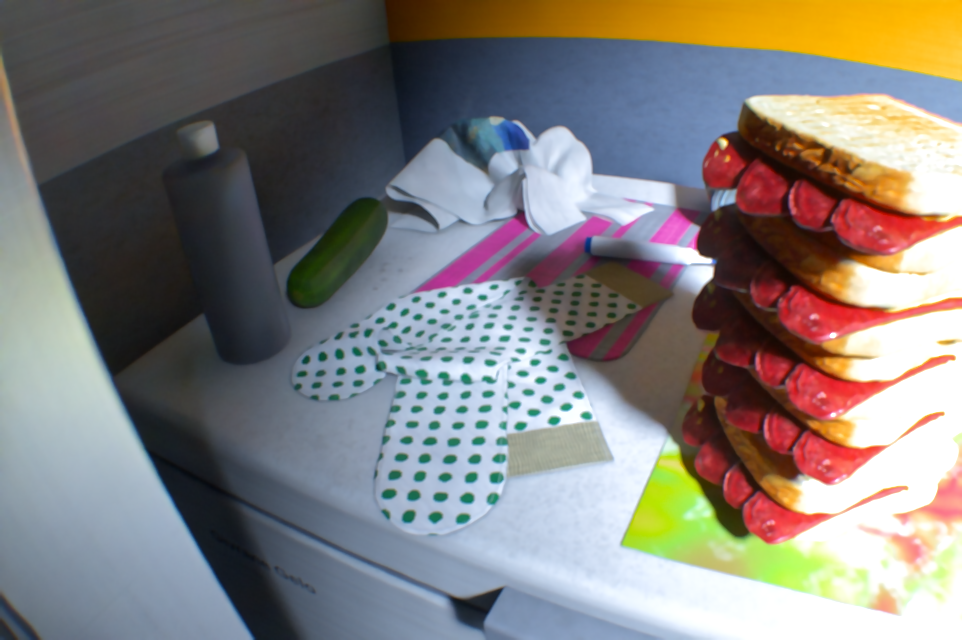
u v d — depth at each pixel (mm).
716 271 281
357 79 871
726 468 333
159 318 659
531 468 371
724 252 282
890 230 193
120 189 581
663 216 658
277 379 468
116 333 610
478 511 346
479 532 336
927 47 584
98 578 140
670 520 330
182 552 167
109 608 144
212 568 589
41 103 476
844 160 206
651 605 290
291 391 454
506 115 893
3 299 110
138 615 154
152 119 595
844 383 252
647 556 313
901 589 269
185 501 518
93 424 136
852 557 292
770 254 268
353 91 869
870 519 310
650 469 365
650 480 356
